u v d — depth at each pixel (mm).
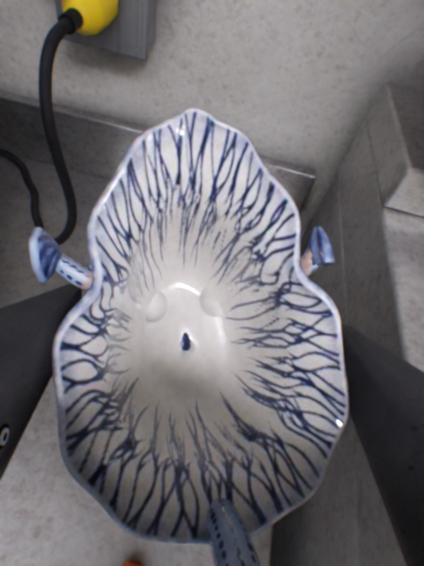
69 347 82
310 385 97
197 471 93
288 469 91
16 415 67
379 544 221
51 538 315
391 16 382
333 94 455
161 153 89
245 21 409
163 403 124
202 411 125
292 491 88
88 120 517
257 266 104
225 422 116
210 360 136
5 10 439
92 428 84
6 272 462
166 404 125
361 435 86
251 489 89
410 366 88
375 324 295
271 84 459
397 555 203
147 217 96
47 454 353
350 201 422
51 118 332
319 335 97
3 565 298
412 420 70
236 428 110
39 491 334
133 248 97
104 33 402
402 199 327
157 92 491
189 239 123
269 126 503
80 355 85
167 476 89
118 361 107
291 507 86
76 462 78
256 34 417
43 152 575
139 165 87
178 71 465
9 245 486
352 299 352
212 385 133
